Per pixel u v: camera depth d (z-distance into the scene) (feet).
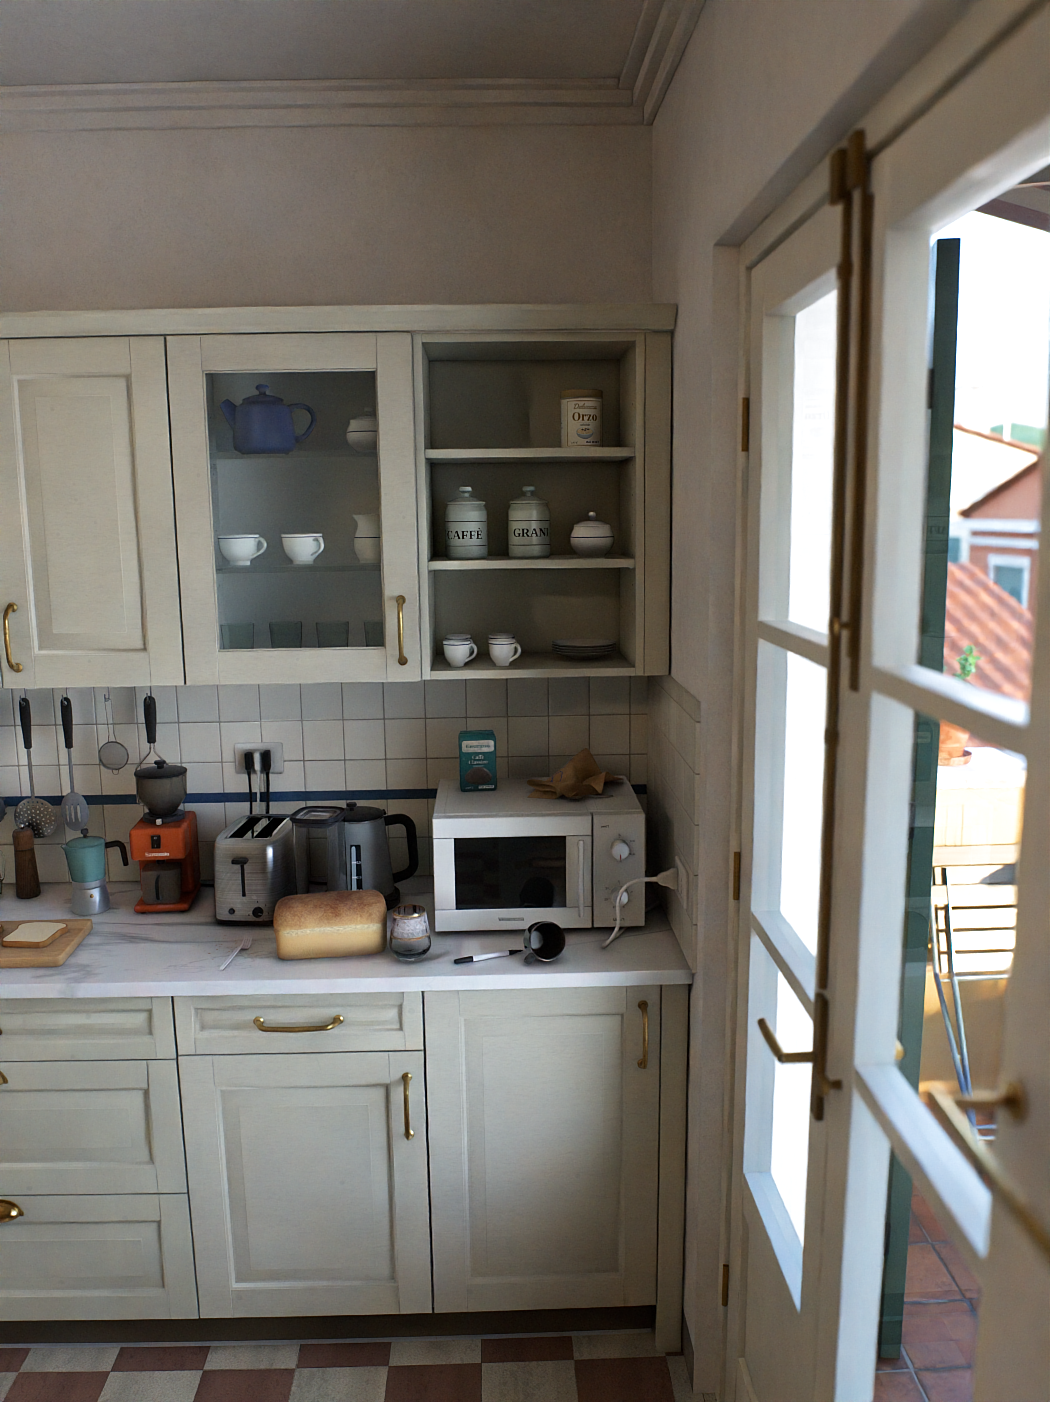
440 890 7.644
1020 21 2.919
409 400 7.370
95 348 7.243
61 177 8.062
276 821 8.532
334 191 8.149
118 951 7.504
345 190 8.151
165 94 7.841
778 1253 5.853
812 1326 5.132
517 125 8.115
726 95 5.677
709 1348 7.295
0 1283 7.485
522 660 8.280
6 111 7.848
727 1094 6.855
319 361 7.308
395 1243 7.514
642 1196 7.511
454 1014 7.239
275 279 8.240
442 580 8.596
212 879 8.973
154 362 7.271
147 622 7.557
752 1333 6.580
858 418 4.237
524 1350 7.777
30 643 7.553
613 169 8.190
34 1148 7.307
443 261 8.261
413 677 7.684
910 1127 4.053
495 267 8.281
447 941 7.638
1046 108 2.806
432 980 7.059
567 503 8.530
